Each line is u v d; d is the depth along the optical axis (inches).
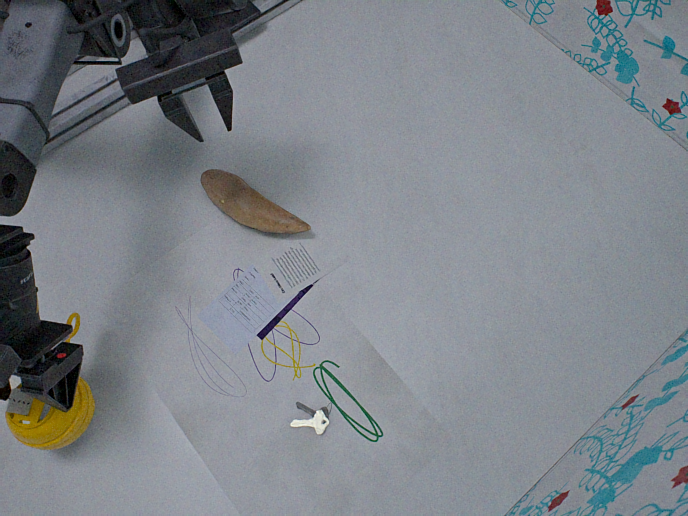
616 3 32.22
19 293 20.63
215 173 31.51
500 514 26.38
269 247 31.74
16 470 27.01
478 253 31.69
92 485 26.77
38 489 26.68
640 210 32.84
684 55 30.86
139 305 30.33
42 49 20.79
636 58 33.40
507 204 32.94
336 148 34.41
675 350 28.22
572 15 35.19
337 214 32.61
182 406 28.24
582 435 27.83
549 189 33.36
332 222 32.40
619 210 32.83
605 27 33.80
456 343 29.62
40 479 26.86
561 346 29.59
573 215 32.68
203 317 30.06
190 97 35.87
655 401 23.73
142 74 21.07
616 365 29.21
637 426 22.76
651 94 34.11
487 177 33.66
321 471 27.07
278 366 29.07
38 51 20.76
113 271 31.11
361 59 37.19
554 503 22.50
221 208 31.38
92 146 34.35
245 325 29.87
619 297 30.70
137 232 32.07
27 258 20.75
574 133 34.96
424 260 31.49
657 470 17.69
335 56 37.28
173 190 33.17
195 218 32.44
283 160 34.04
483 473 27.09
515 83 36.48
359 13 38.81
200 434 27.71
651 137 34.88
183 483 26.83
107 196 32.98
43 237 31.90
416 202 32.95
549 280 31.07
